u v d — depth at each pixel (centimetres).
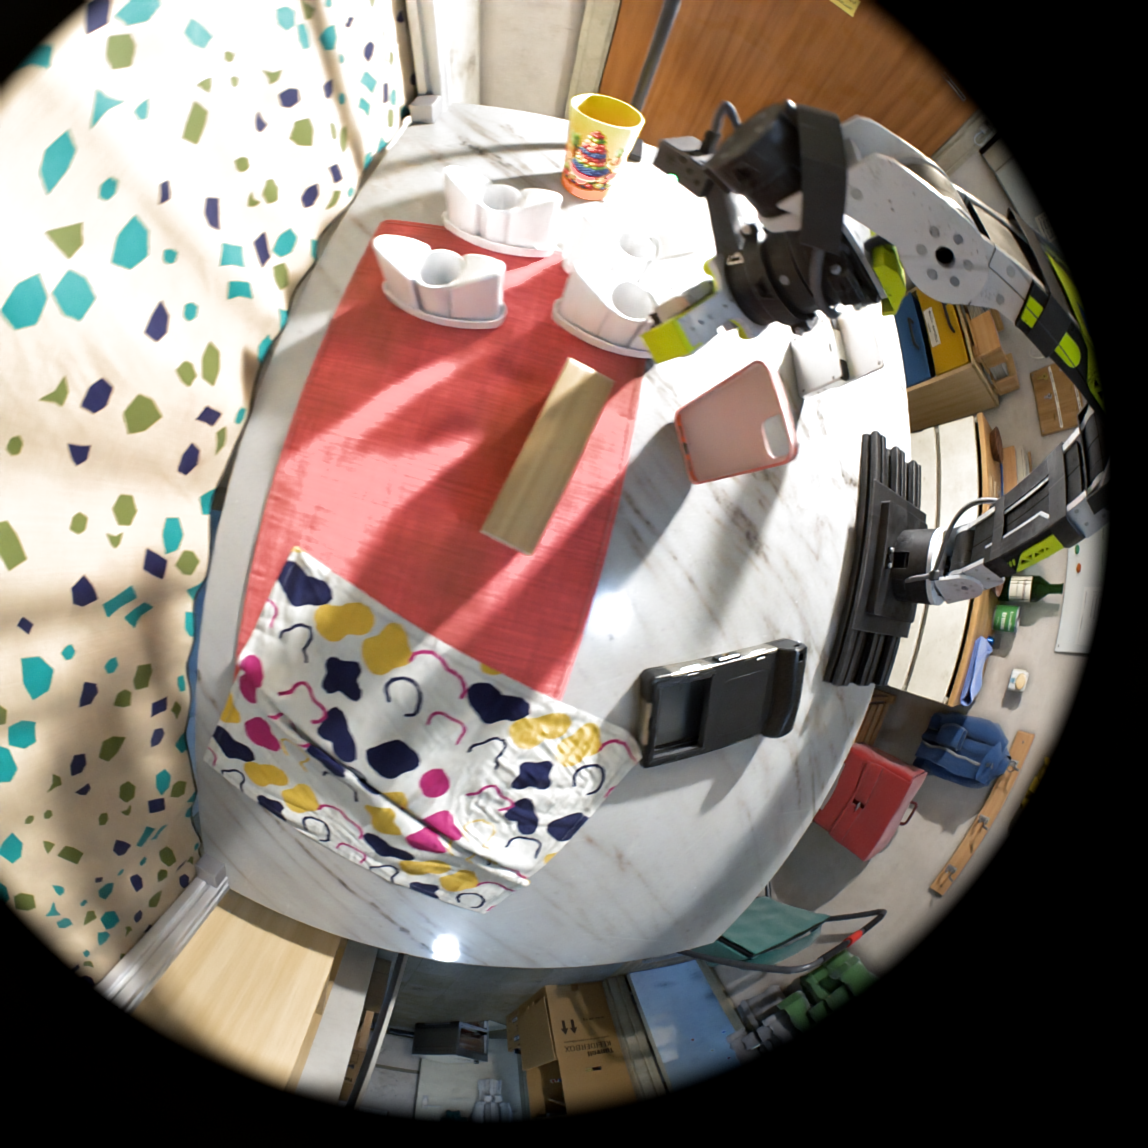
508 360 35.6
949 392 55.6
